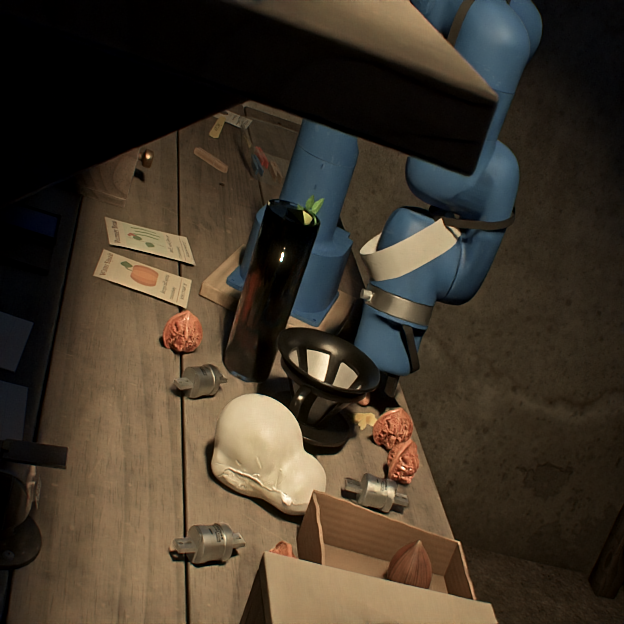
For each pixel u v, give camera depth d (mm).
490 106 290
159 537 922
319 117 285
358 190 2407
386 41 296
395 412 1191
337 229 1464
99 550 877
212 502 997
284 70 280
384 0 373
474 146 294
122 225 1452
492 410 2657
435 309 2537
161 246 1438
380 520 991
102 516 917
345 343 1188
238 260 1463
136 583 860
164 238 1463
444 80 286
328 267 1371
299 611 672
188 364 1206
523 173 2438
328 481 1102
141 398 1107
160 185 1654
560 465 2743
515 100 2372
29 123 386
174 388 1149
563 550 2846
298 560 718
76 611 805
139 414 1079
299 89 282
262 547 966
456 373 2606
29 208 1370
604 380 2666
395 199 2425
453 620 721
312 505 967
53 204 1446
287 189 1365
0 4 264
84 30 270
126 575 864
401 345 1206
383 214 2435
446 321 2552
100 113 388
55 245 1322
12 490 805
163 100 389
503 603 2628
